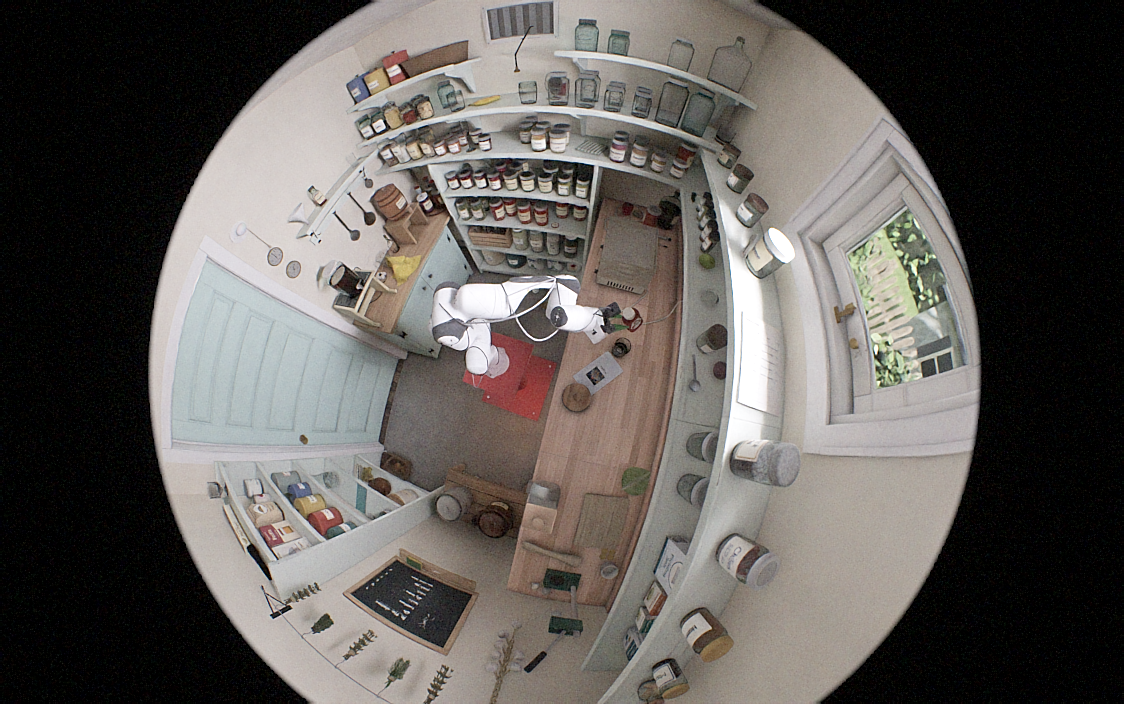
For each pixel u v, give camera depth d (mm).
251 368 546
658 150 813
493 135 970
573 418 1126
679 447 638
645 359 1186
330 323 1088
